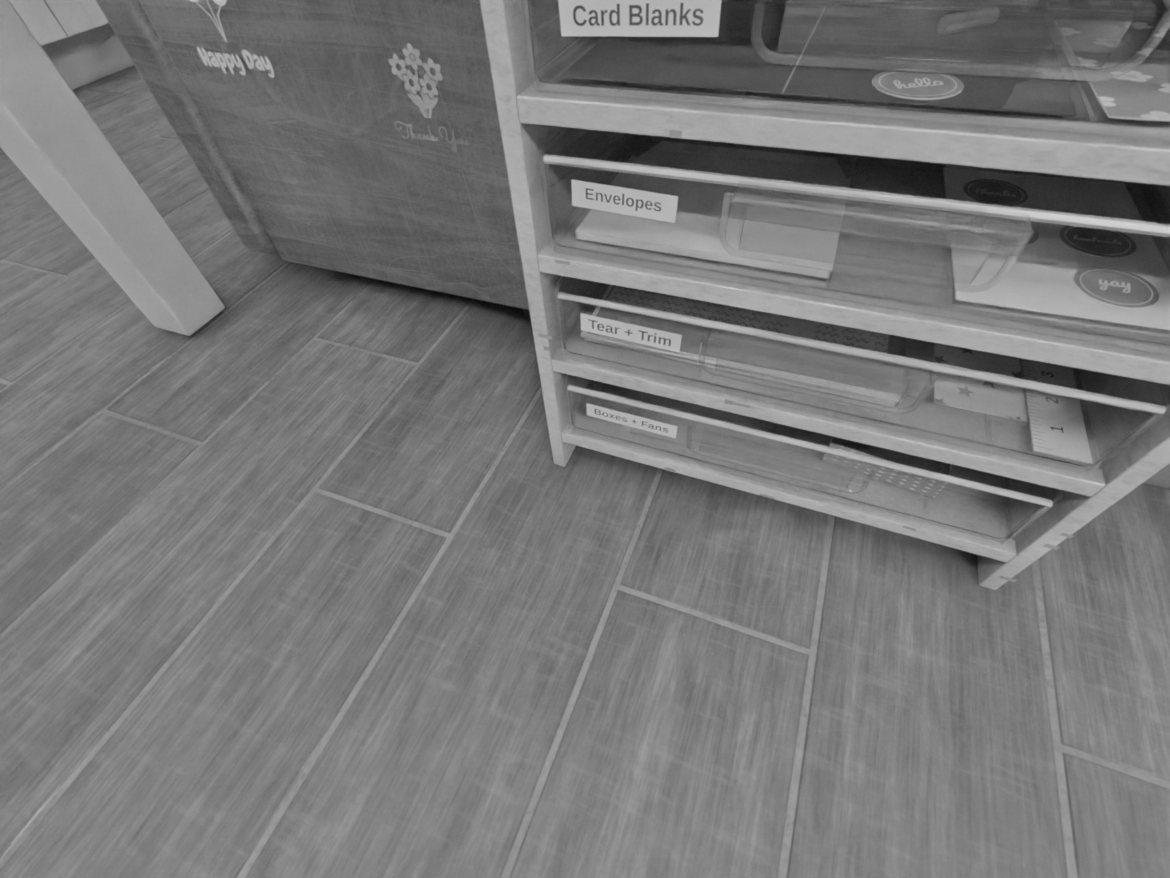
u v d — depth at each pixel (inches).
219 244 31.47
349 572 17.59
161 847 13.20
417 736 14.41
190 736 14.75
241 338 25.74
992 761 13.27
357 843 13.01
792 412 13.71
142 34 20.03
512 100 10.30
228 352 25.13
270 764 14.20
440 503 19.08
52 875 12.98
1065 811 12.60
